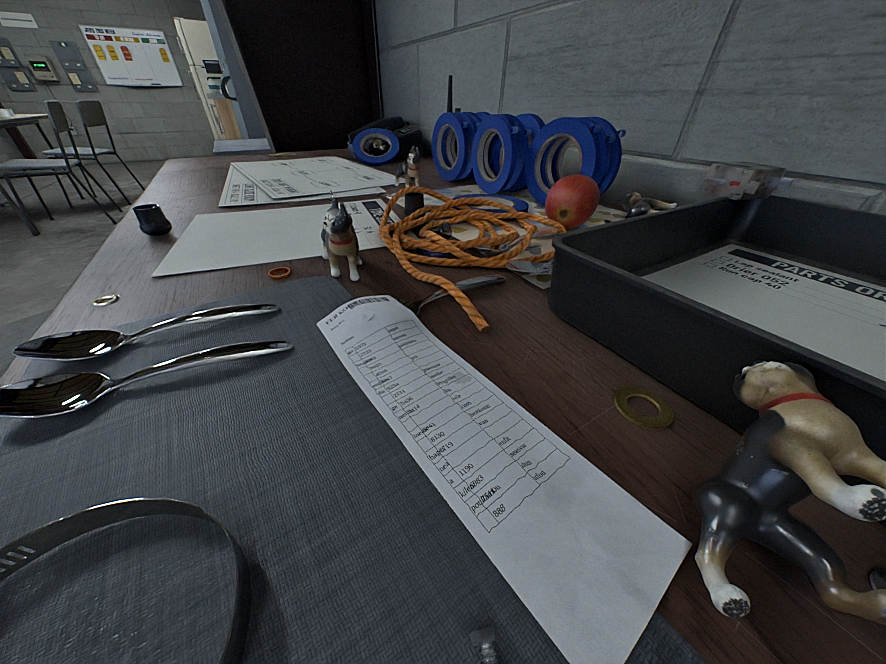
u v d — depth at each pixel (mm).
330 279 308
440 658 100
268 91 1108
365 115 1288
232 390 191
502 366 212
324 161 871
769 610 111
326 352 219
